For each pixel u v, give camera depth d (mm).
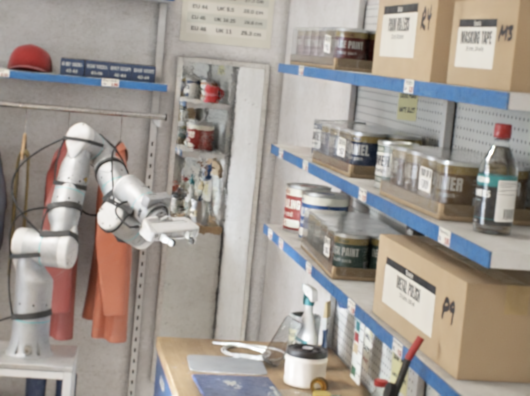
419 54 2777
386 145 3120
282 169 5615
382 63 3121
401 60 2933
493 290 2414
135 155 5692
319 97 4973
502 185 2426
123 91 5649
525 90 2301
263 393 3693
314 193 4028
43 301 4212
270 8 5714
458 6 2565
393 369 3693
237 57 5718
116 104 5650
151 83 5302
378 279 2974
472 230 2481
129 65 5321
